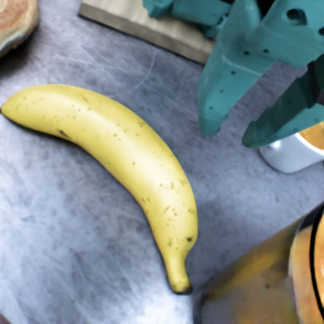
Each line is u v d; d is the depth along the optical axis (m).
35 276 0.144
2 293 0.127
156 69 0.276
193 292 0.190
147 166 0.182
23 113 0.168
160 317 0.170
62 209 0.173
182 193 0.186
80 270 0.160
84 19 0.261
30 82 0.202
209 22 0.268
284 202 0.271
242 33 0.092
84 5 0.251
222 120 0.130
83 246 0.169
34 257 0.149
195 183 0.236
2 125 0.175
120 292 0.166
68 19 0.250
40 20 0.233
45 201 0.169
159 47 0.292
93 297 0.156
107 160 0.184
